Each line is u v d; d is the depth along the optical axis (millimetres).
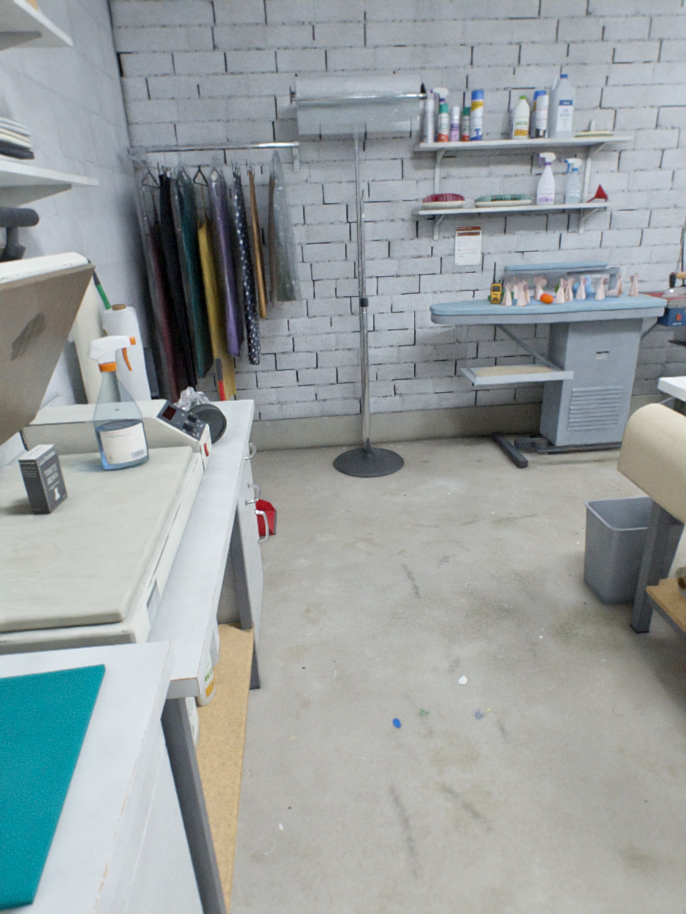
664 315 3075
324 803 1475
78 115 2285
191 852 920
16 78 1771
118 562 886
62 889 464
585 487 3062
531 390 3748
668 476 1489
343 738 1656
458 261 3390
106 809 526
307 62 2951
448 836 1384
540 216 3341
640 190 3334
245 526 1773
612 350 3172
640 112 3175
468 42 2978
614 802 1446
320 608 2208
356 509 2937
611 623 2063
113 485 1149
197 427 1434
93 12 2564
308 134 3077
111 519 1017
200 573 1014
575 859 1324
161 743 781
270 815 1451
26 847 487
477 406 3760
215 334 2927
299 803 1478
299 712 1749
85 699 637
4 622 770
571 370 3196
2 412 1036
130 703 642
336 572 2426
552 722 1678
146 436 1349
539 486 3095
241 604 1713
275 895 1279
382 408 3706
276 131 3059
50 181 1423
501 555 2495
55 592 820
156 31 2846
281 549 2612
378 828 1409
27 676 673
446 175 3213
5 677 672
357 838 1389
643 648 1941
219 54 2905
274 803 1480
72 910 450
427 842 1373
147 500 1081
